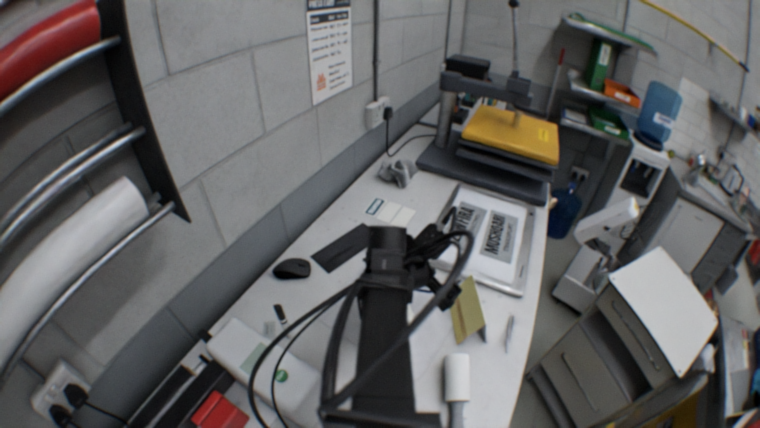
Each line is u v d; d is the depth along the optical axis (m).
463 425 0.510
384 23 1.009
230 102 0.575
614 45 1.493
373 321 0.313
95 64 0.299
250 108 0.631
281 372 0.441
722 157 1.287
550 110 2.014
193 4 0.406
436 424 0.185
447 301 0.509
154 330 0.543
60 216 0.315
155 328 0.545
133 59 0.274
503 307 0.754
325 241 0.939
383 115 1.182
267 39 0.595
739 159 1.189
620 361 0.850
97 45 0.235
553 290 1.839
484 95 1.095
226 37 0.501
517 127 1.123
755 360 0.394
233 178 0.656
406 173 1.139
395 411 0.202
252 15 0.531
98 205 0.321
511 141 1.029
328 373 0.221
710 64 1.059
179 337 0.616
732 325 0.590
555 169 0.970
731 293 1.540
